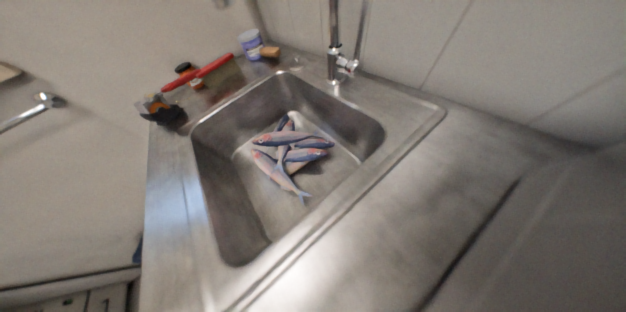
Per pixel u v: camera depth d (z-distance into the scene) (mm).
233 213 309
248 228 317
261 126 556
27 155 452
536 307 80
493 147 199
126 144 585
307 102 468
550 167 148
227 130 483
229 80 525
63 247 680
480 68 204
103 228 740
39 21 342
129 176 664
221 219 265
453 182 188
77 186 573
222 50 586
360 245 175
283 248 191
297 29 463
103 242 787
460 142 213
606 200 92
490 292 102
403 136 238
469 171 190
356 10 286
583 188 108
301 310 157
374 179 210
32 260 636
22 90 381
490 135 208
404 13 232
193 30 503
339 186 218
